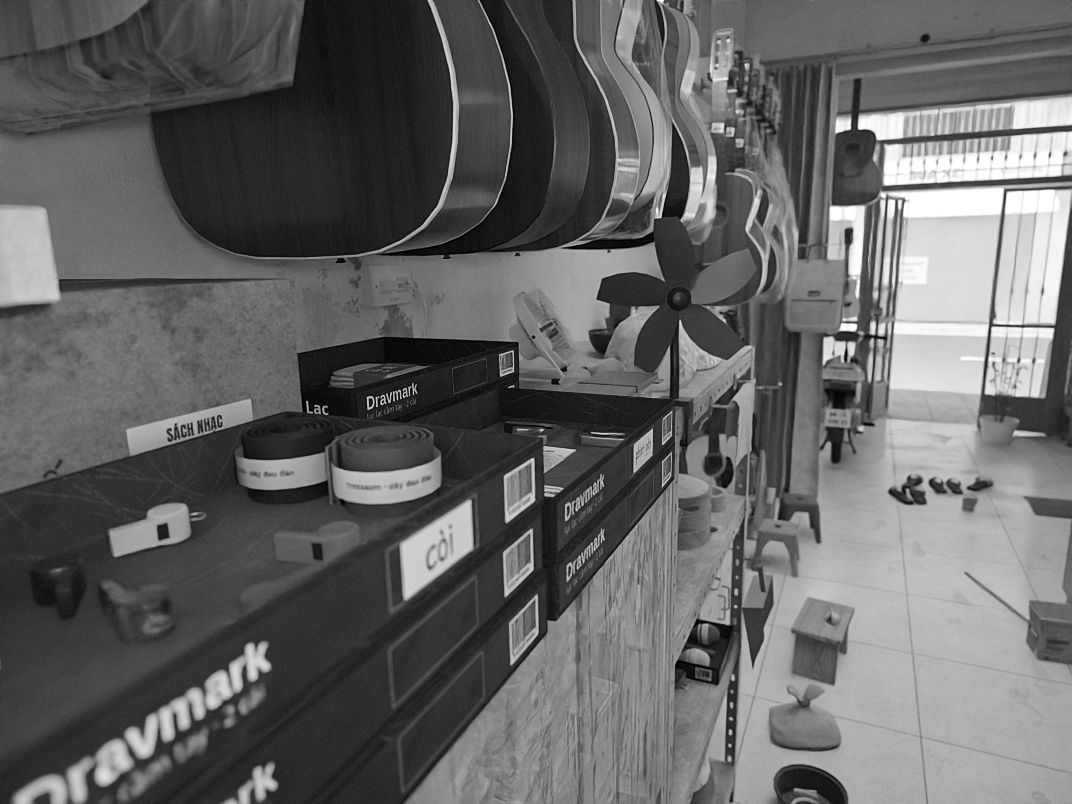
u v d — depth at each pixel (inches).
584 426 36.36
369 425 22.46
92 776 8.43
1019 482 208.52
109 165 33.61
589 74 38.84
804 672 117.09
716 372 64.18
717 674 76.86
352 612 12.68
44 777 7.92
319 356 39.83
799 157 179.75
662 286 48.01
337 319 48.84
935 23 163.98
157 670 9.15
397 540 13.79
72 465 18.06
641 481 29.37
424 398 32.48
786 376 192.05
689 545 69.26
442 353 43.27
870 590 145.85
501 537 17.93
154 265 36.08
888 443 251.97
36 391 17.16
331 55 25.68
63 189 31.79
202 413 21.46
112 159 33.73
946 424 276.21
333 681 12.36
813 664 116.21
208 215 30.37
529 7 33.32
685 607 58.27
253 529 18.63
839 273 171.80
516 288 73.34
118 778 8.74
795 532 152.86
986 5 159.29
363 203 26.76
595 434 33.49
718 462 133.53
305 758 11.82
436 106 24.41
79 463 18.22
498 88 26.76
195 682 9.69
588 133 35.26
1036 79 238.22
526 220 33.39
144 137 35.12
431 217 25.69
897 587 146.85
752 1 179.42
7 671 12.43
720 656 82.36
